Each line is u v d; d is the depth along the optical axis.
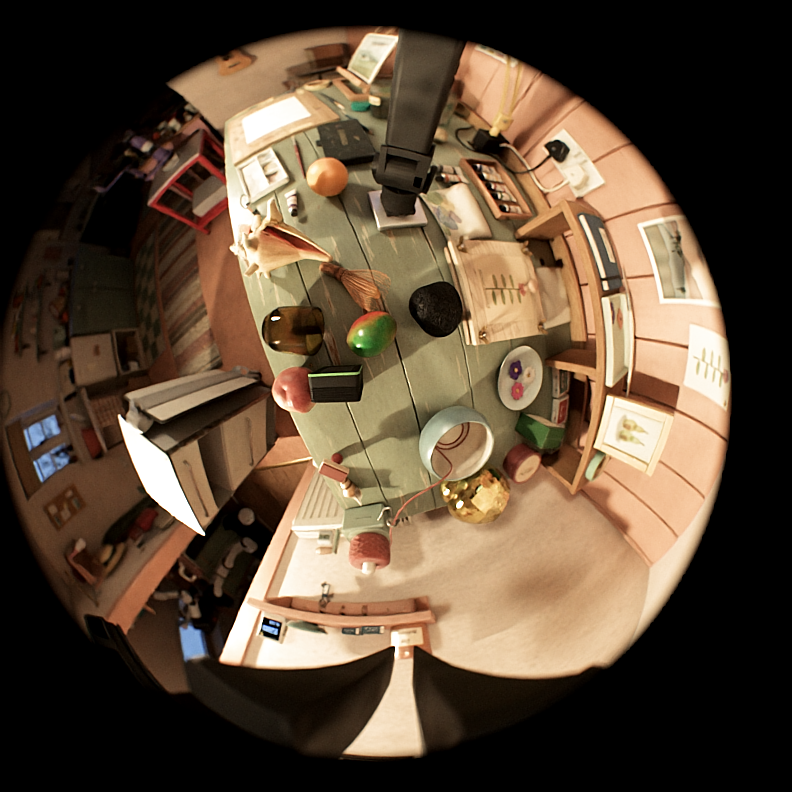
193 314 1.023
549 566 0.177
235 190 0.204
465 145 0.141
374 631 0.169
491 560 0.288
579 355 0.221
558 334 0.268
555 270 0.218
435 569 0.336
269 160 0.172
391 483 0.386
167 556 0.441
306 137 0.155
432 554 0.385
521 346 0.272
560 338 0.269
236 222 0.235
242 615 0.230
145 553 0.366
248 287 0.281
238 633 0.164
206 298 0.993
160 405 0.377
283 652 0.143
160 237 0.760
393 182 0.133
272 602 0.254
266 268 0.219
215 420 0.581
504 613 0.143
